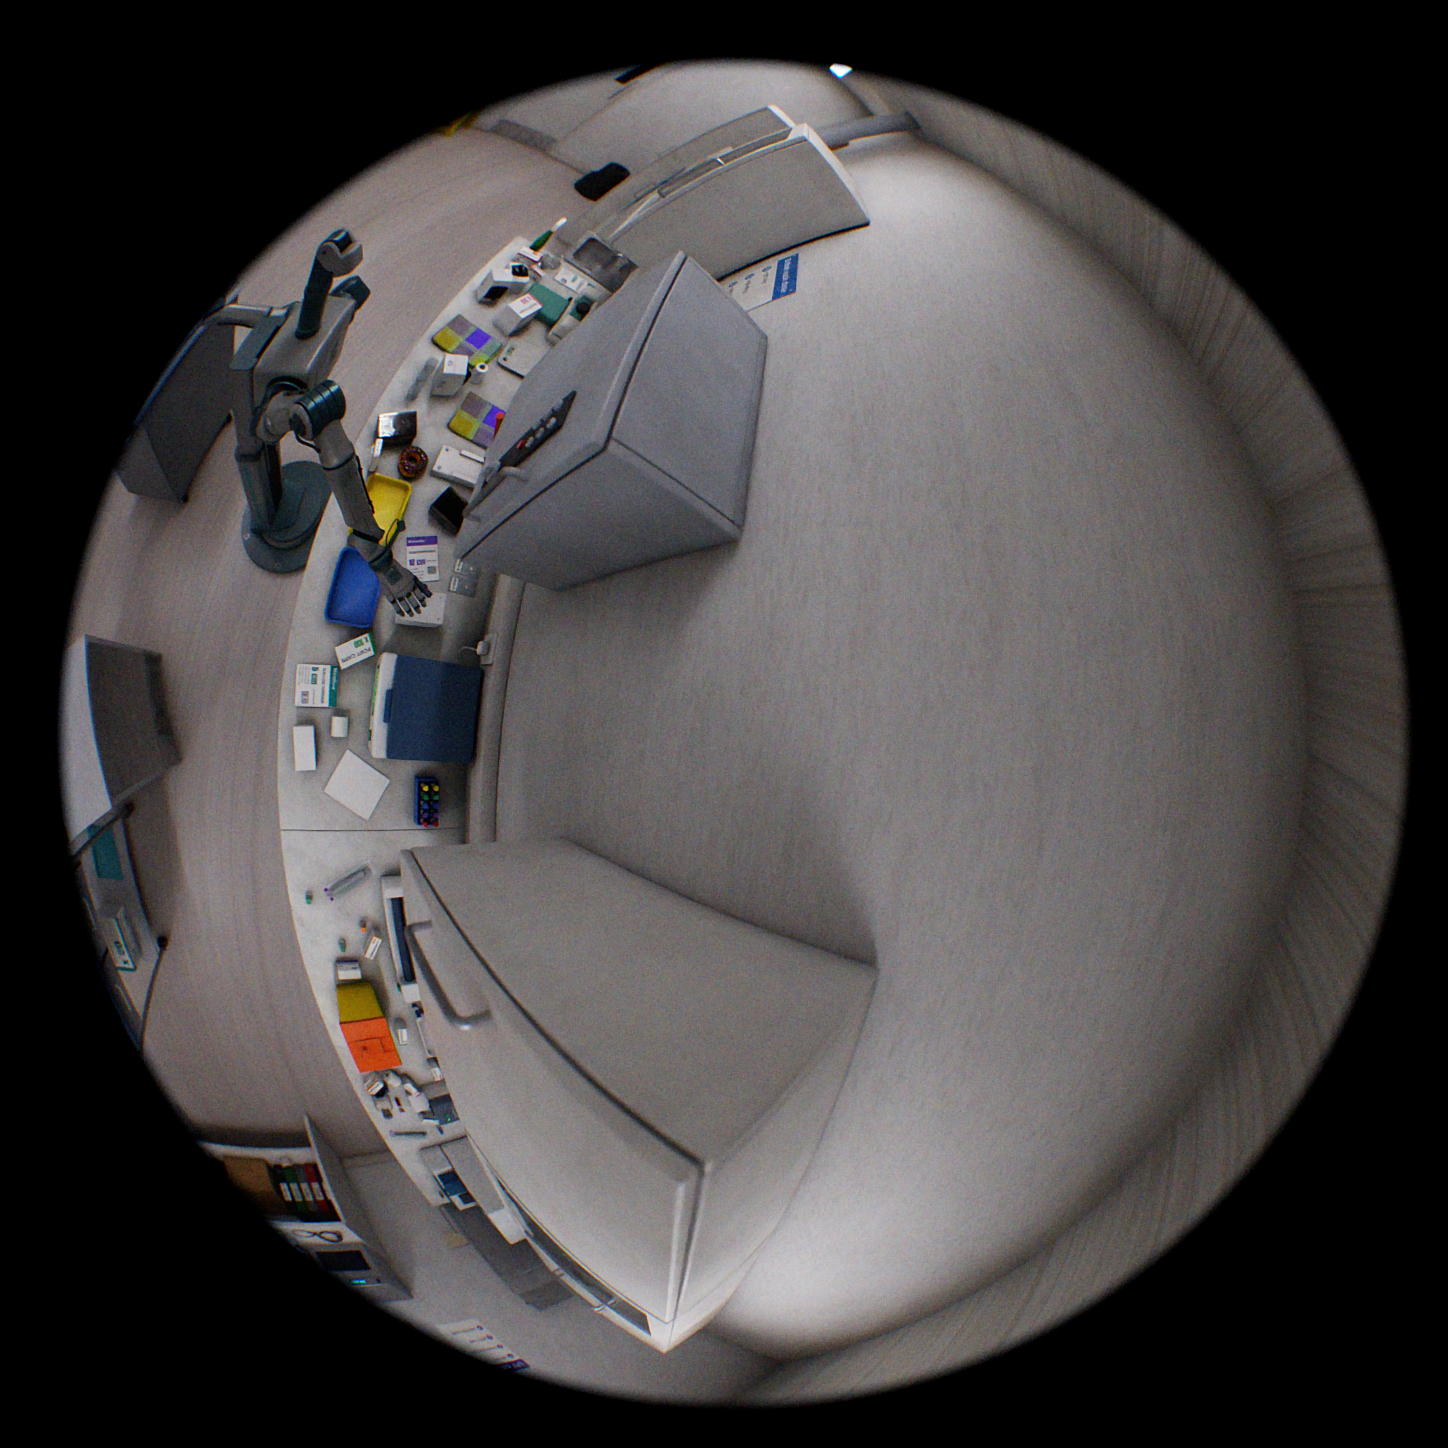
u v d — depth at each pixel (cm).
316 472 89.3
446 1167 66.8
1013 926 31.6
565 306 92.4
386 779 86.7
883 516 42.6
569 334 50.0
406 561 84.5
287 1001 85.0
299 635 62.2
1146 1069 17.5
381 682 73.5
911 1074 34.4
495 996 25.2
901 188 32.5
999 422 33.4
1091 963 25.8
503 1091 25.4
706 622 57.3
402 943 82.1
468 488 94.5
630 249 53.5
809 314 50.0
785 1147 24.2
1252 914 14.2
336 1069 95.0
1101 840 27.5
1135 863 24.9
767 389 54.3
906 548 41.0
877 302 41.8
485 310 72.7
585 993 28.8
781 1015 29.4
